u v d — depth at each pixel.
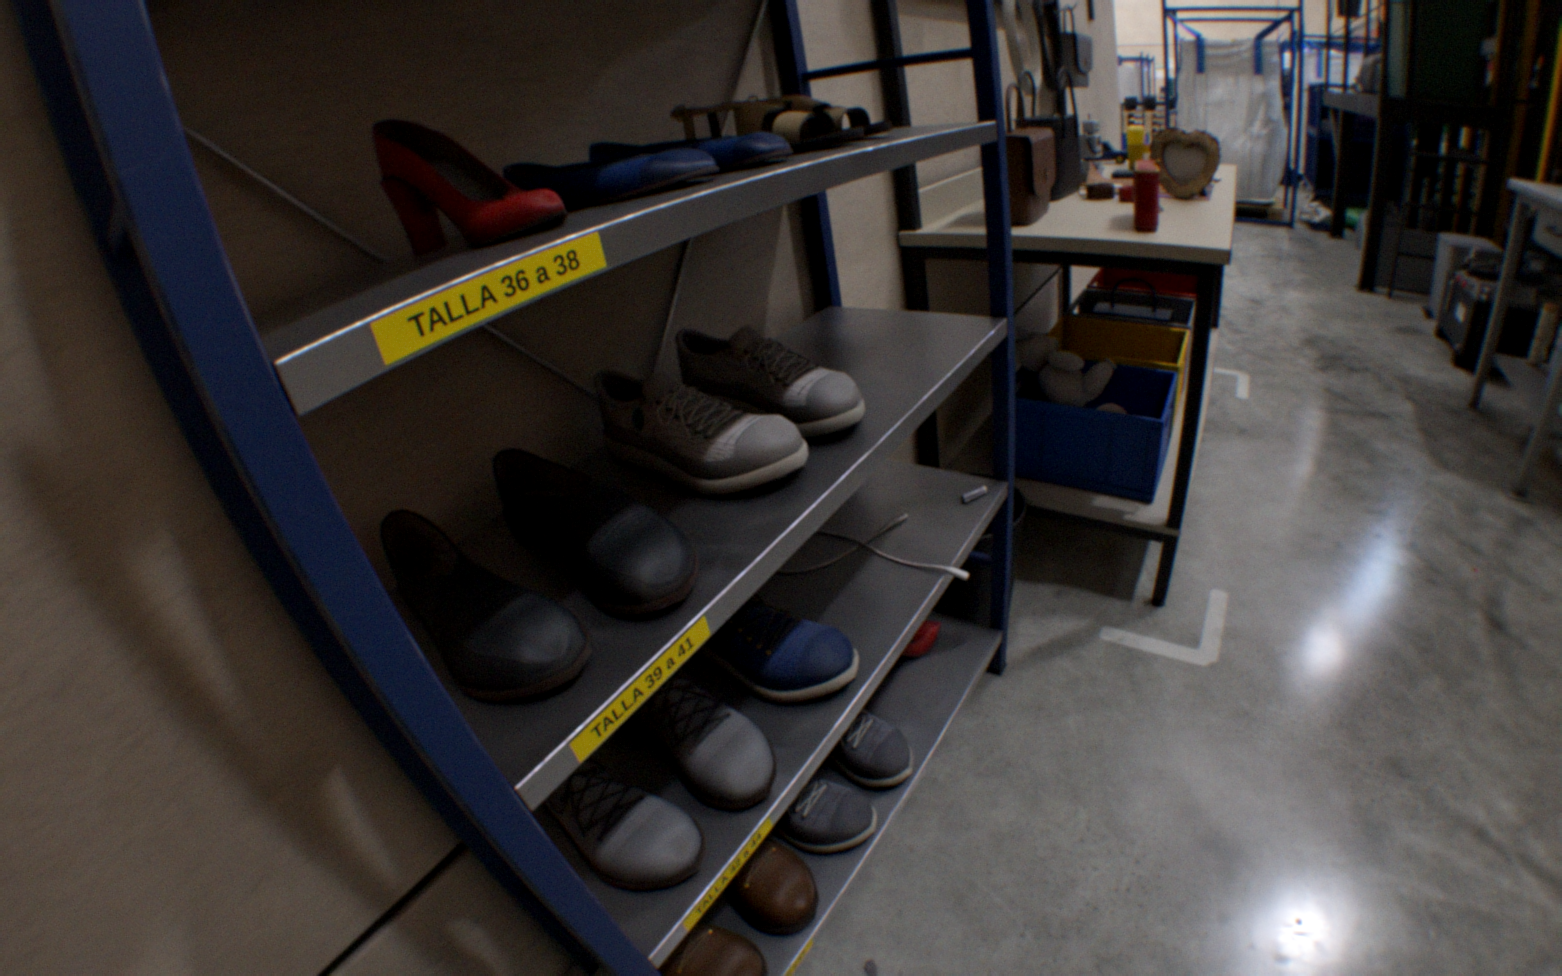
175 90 0.384
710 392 0.836
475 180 0.489
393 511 0.599
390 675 0.321
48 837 0.379
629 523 0.576
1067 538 1.778
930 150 0.698
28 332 0.341
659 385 0.697
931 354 0.916
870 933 0.994
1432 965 0.674
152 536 0.452
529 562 0.636
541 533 0.630
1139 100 13.076
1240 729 1.158
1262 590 1.456
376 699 0.627
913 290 1.459
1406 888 0.789
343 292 0.422
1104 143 2.116
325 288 0.502
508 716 0.464
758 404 0.794
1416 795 0.913
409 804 0.712
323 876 0.622
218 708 0.517
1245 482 1.834
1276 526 1.638
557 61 0.678
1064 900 0.972
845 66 0.928
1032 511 1.582
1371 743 1.035
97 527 0.411
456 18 0.566
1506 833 0.783
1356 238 3.845
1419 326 2.625
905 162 0.658
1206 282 1.078
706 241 0.948
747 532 0.619
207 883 0.508
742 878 0.904
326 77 0.485
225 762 0.525
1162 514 1.421
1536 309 1.875
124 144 0.174
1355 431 1.951
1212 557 1.594
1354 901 0.808
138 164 0.180
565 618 0.493
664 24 0.783
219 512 0.500
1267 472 1.854
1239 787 1.055
